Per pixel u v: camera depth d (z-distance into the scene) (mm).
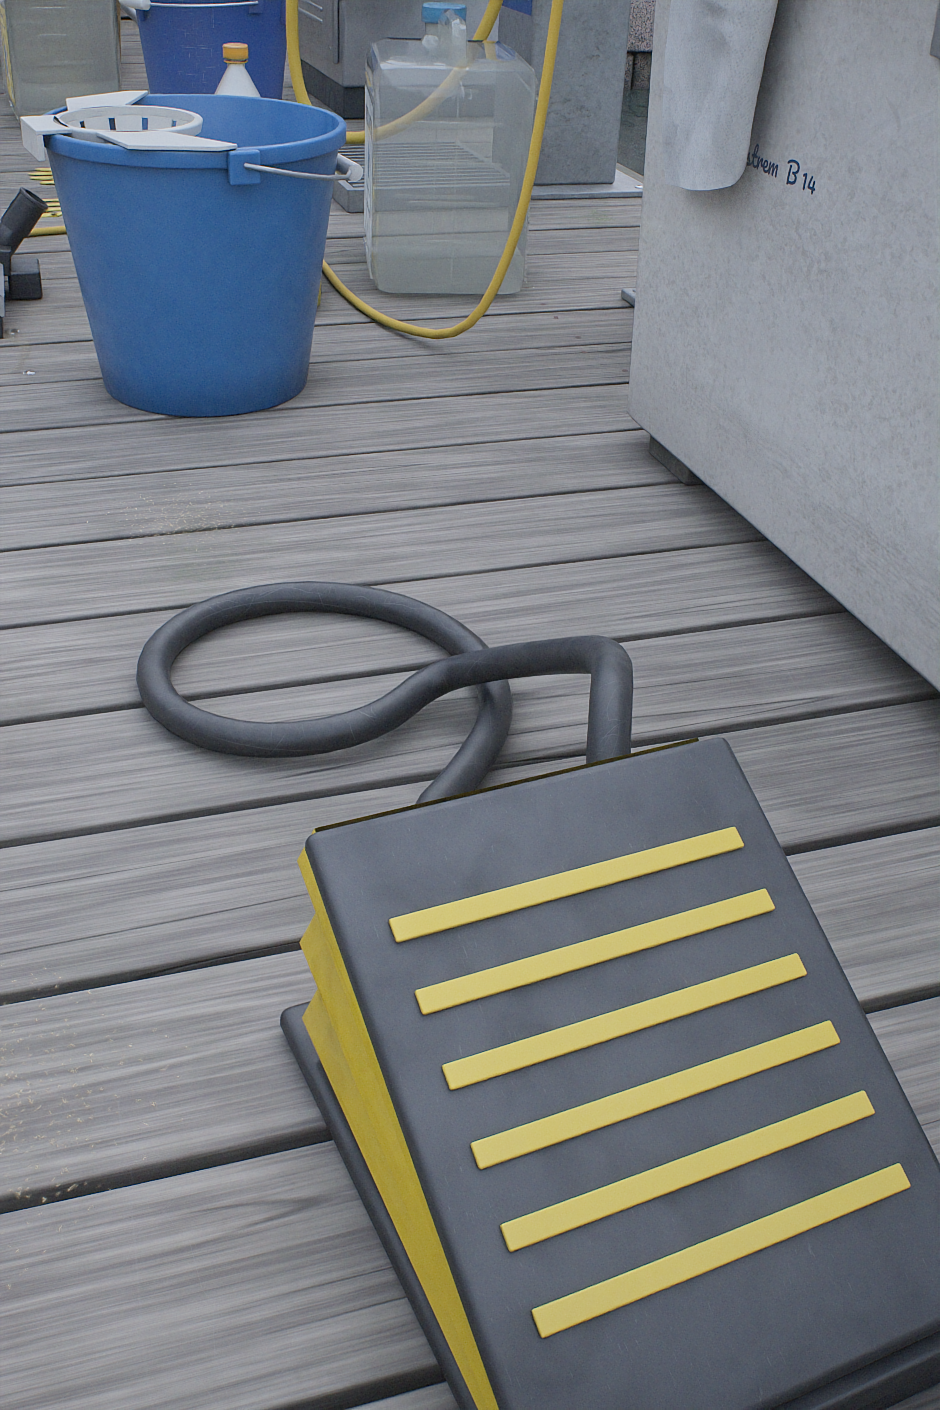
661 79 1122
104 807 812
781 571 1109
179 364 1294
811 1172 523
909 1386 514
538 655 824
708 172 1016
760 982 559
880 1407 510
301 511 1163
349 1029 567
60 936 719
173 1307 543
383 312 1635
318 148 1227
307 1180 598
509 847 568
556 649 804
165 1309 542
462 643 952
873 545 944
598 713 683
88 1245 565
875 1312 500
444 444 1306
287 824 807
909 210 847
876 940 745
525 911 554
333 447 1284
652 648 997
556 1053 523
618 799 592
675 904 572
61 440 1272
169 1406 508
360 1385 522
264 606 999
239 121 1402
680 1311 485
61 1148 605
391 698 872
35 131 1192
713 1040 543
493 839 568
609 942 553
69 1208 579
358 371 1459
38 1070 642
